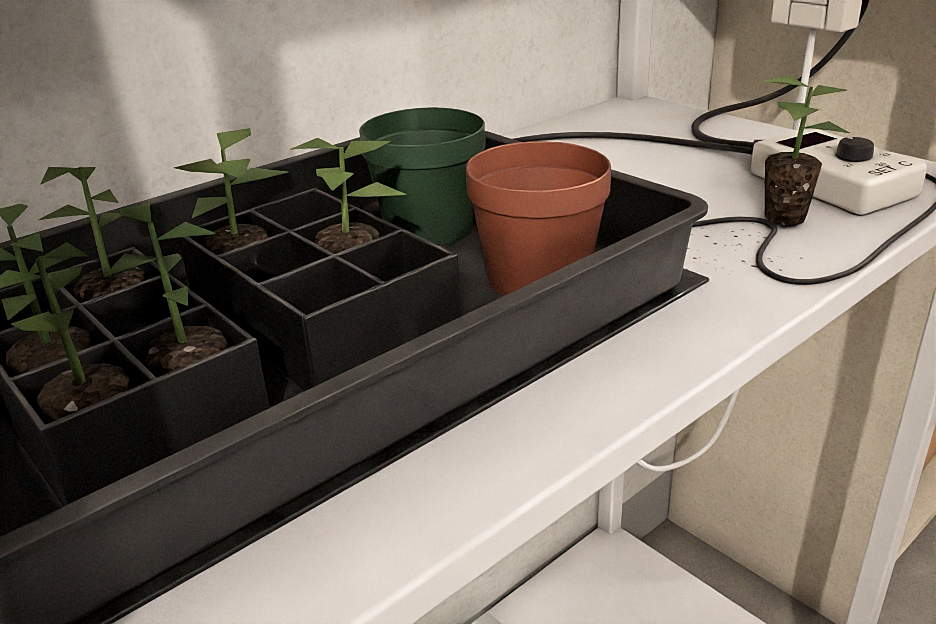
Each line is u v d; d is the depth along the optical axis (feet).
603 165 1.622
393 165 1.747
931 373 2.421
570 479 1.226
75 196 1.855
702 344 1.518
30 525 0.905
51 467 1.110
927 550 4.228
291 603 1.039
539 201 1.482
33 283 1.434
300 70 2.119
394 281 1.381
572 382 1.431
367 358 1.399
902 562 4.167
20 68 1.693
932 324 2.366
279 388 1.410
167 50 1.879
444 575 1.095
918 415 2.499
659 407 1.360
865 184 1.931
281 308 1.338
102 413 1.110
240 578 1.078
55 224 1.847
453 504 1.182
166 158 1.965
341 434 1.179
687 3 3.082
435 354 1.246
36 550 0.920
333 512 1.178
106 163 1.875
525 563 3.688
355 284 1.442
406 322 1.431
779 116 3.174
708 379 1.424
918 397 2.478
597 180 1.510
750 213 2.015
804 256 1.807
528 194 1.477
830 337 3.350
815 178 1.861
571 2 2.679
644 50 2.827
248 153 2.103
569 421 1.337
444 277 1.455
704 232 1.932
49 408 1.121
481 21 2.459
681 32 3.118
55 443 1.080
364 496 1.204
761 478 3.893
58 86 1.753
